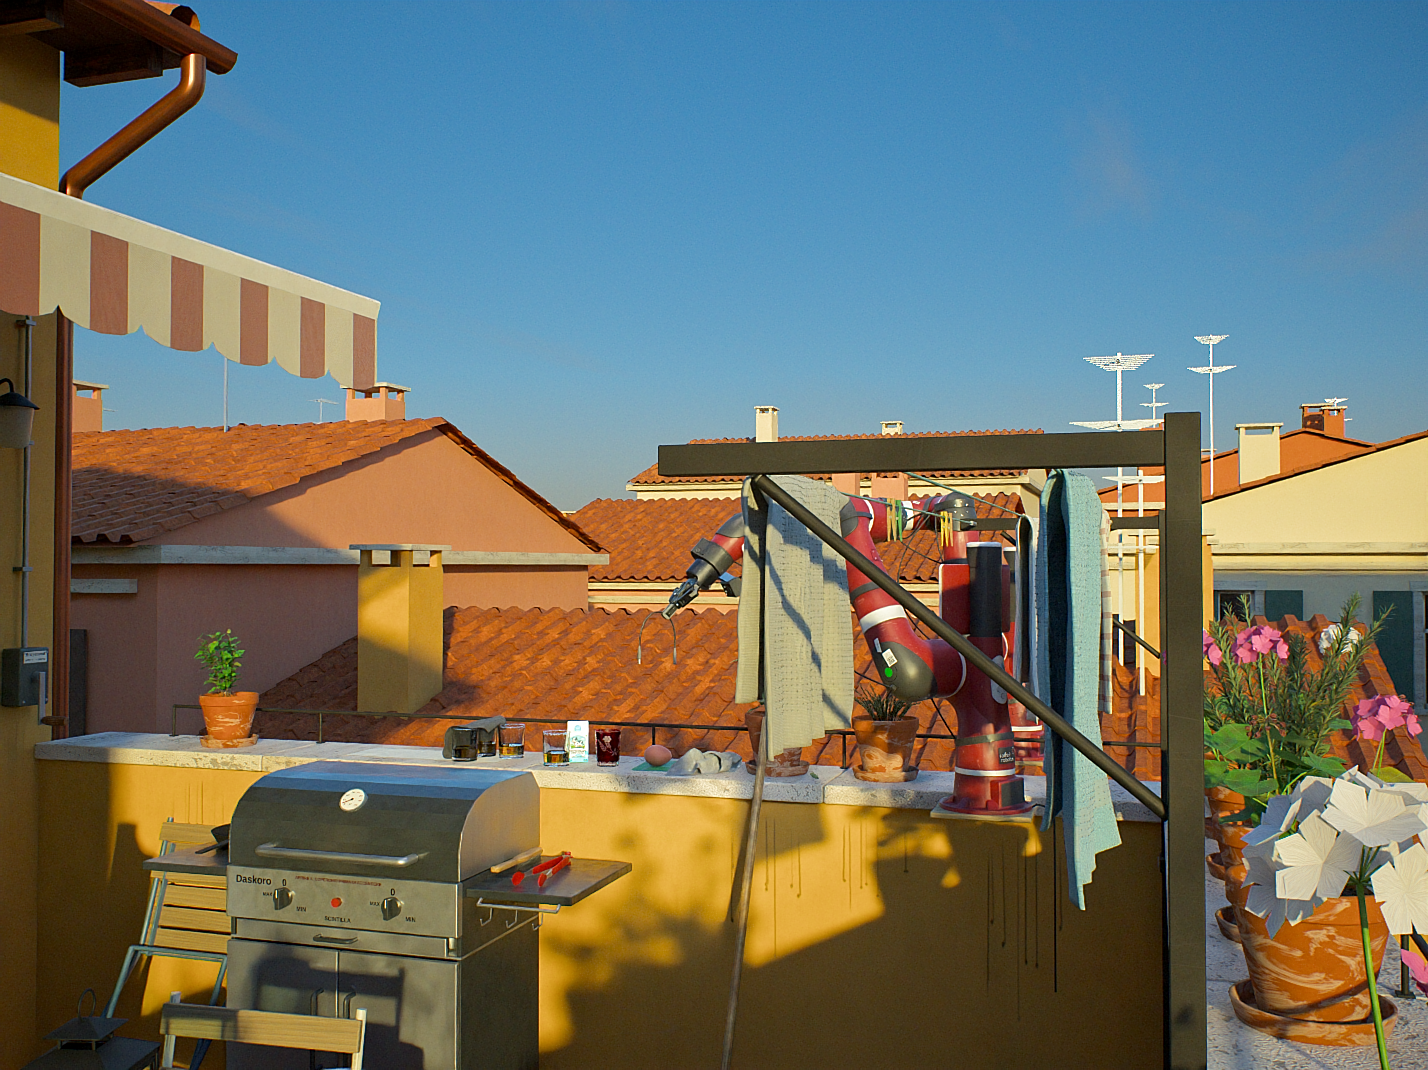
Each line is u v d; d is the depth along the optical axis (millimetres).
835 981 3486
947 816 3013
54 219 2689
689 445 1300
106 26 4232
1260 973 1654
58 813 4291
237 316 3224
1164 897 3168
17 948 4233
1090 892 3292
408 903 3151
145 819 4184
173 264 3015
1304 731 1989
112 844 4222
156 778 4175
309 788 3356
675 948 3626
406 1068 3145
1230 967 1899
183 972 4126
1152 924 3245
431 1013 3128
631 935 3667
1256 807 1721
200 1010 2440
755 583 1493
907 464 1232
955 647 1225
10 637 4217
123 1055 1827
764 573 1525
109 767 4233
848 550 1257
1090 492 1649
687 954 3615
